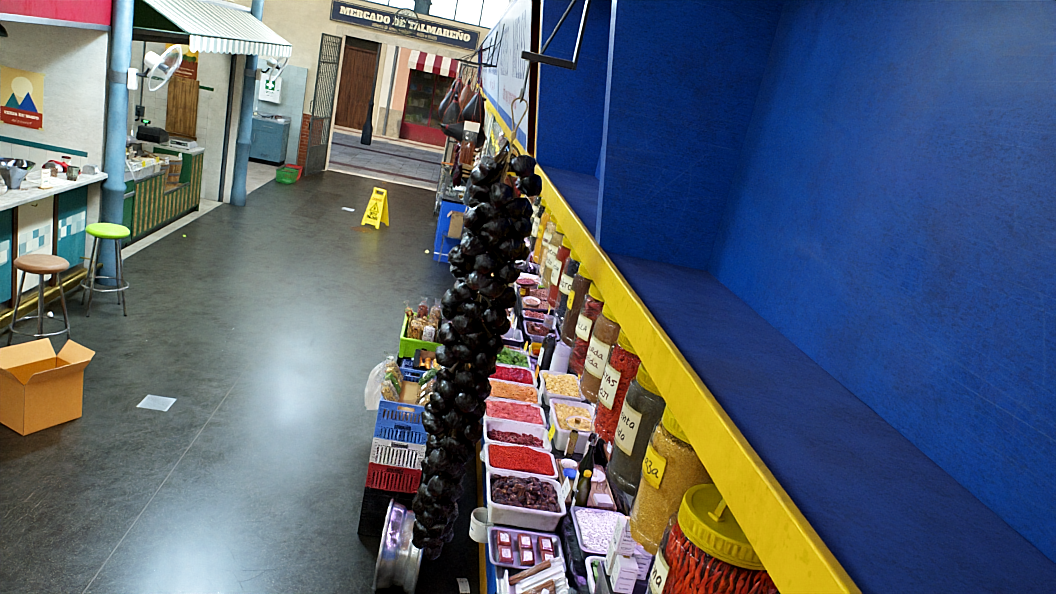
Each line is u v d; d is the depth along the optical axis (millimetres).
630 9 1163
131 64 10601
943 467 656
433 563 4203
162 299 7095
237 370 5995
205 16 8010
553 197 1822
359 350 6903
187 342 6301
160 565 3747
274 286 8109
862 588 452
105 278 7113
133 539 3886
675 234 1276
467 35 15053
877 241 814
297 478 4724
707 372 779
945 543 529
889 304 773
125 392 5300
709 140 1232
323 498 4577
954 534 545
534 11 3292
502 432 4020
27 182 6010
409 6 15116
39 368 4802
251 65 10683
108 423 4876
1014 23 667
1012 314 610
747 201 1178
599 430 1492
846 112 927
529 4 2524
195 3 8209
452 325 1280
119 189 6918
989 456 608
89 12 6127
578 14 2272
